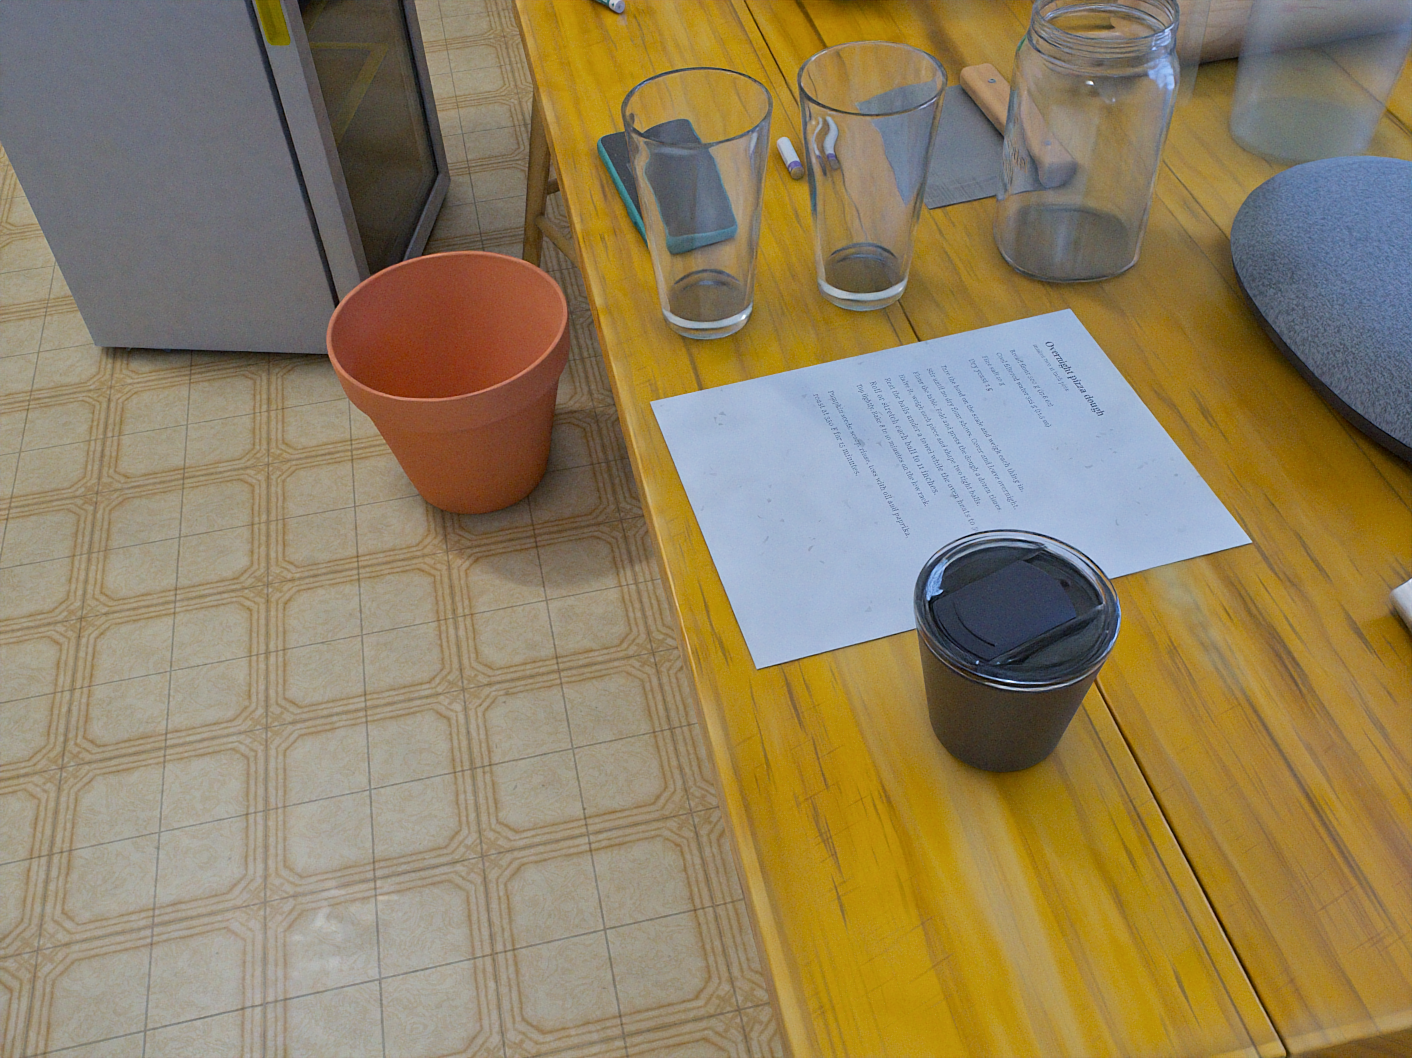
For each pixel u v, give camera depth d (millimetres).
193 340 2118
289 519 1894
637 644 1718
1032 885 615
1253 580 731
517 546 1841
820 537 764
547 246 2311
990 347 869
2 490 1957
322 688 1691
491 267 1865
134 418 2052
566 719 1644
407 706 1667
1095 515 766
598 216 989
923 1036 570
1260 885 611
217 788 1598
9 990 1439
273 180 1893
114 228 1978
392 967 1437
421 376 1926
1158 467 790
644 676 1683
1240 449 799
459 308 1902
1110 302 897
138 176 1910
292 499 1920
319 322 2067
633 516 1870
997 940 598
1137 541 752
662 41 1162
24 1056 1390
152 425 2039
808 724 679
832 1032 573
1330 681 684
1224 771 652
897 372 857
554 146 1057
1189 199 972
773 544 761
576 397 2044
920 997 582
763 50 1145
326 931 1468
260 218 1941
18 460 1998
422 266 1860
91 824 1572
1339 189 859
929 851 629
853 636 715
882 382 851
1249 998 576
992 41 1139
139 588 1817
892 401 838
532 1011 1398
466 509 1870
